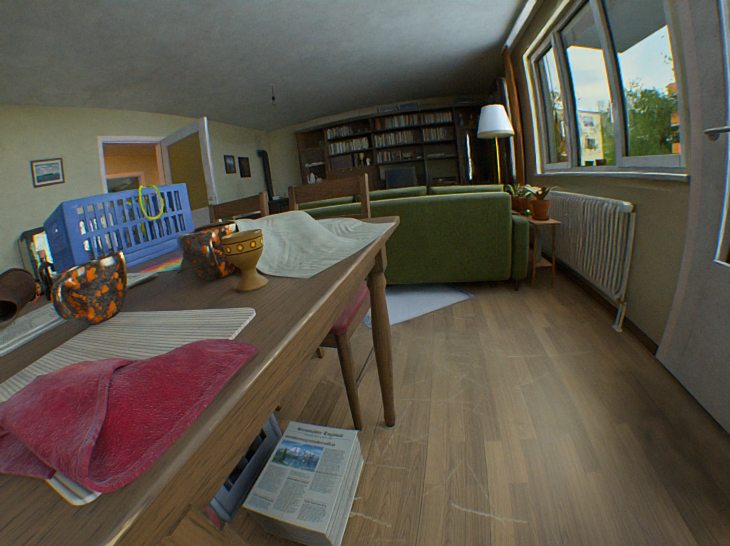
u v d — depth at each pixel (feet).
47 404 0.201
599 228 4.081
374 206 6.186
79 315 0.586
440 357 4.192
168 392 0.339
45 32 1.945
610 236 3.699
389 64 9.024
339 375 4.118
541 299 5.389
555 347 3.729
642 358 2.730
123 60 4.210
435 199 5.778
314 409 3.428
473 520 1.675
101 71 4.095
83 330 0.676
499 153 10.025
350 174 15.276
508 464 2.134
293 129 16.382
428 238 6.082
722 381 1.261
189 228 2.869
